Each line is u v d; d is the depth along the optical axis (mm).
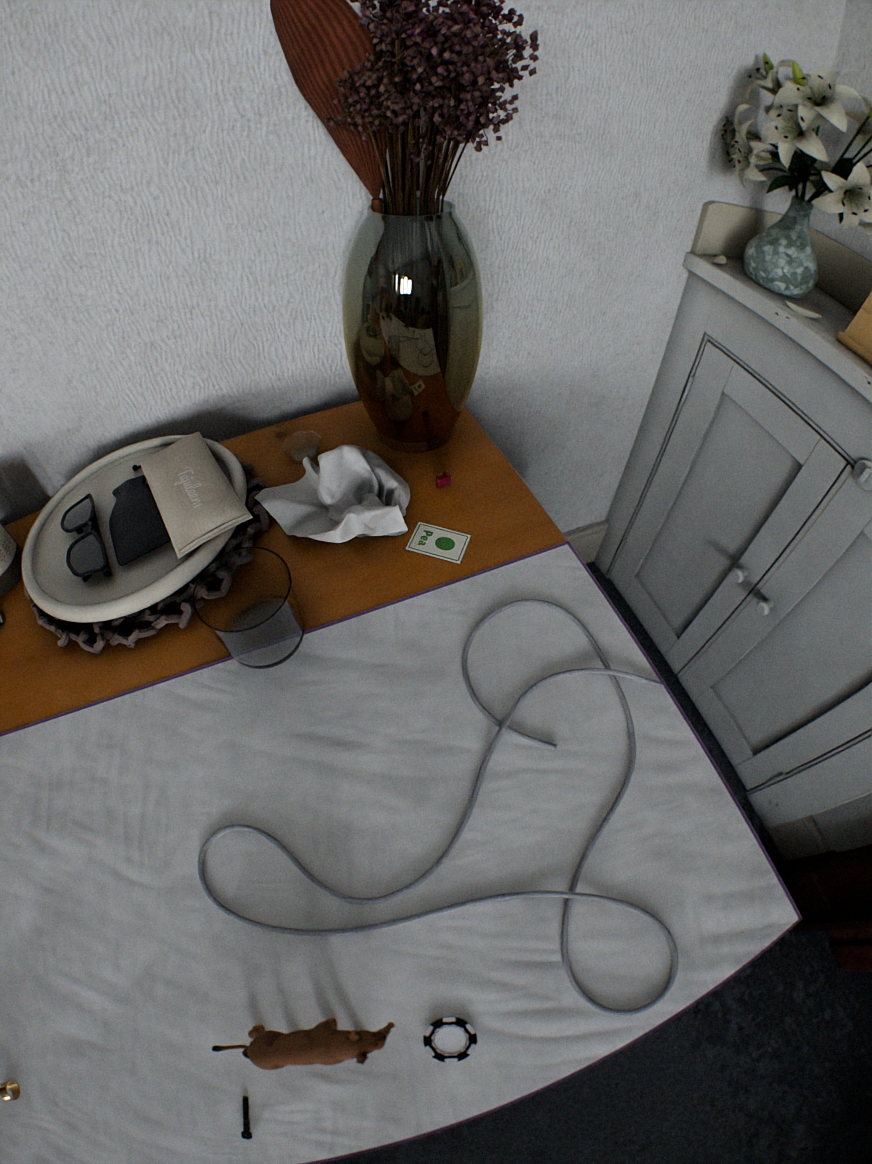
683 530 1068
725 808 384
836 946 771
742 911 328
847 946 738
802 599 794
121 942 301
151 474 517
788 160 433
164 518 481
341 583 520
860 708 694
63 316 442
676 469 1009
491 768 413
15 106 236
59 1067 216
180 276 481
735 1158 503
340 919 335
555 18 353
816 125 369
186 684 447
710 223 663
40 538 496
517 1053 271
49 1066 214
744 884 342
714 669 1081
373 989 302
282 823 379
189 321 531
